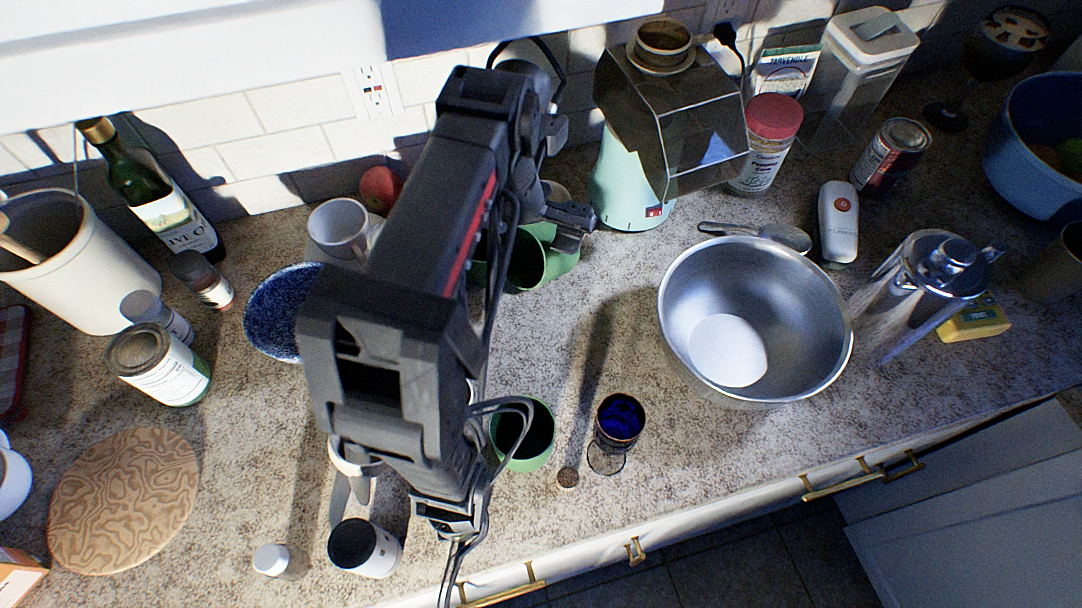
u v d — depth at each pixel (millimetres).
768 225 883
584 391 775
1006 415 1229
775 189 955
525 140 463
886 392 772
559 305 843
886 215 926
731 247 777
